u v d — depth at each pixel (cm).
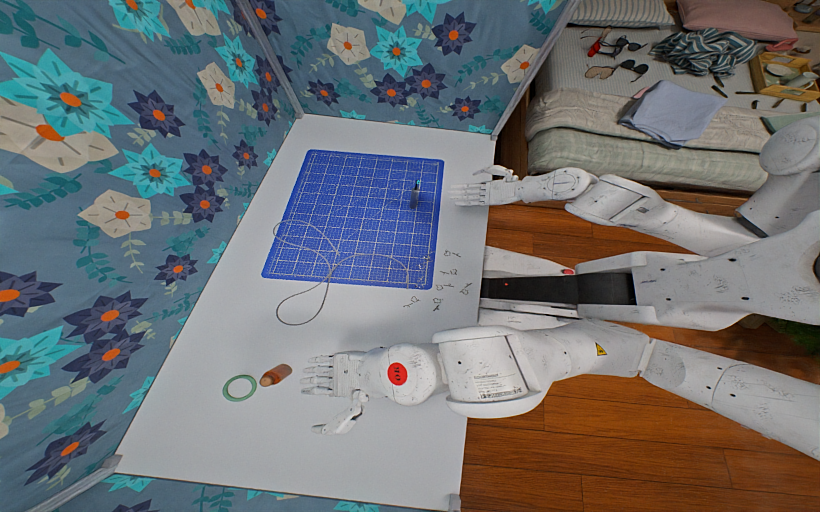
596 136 106.7
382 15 53.7
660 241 154.1
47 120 31.2
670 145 101.9
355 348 58.8
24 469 36.7
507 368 22.5
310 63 67.2
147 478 48.0
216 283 63.2
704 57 128.2
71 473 42.9
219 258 65.4
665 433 115.4
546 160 106.0
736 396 27.2
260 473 49.4
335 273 65.2
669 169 103.5
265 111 69.8
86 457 44.6
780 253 29.6
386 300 63.3
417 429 53.2
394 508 47.7
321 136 83.2
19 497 36.9
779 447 115.1
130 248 43.9
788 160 31.4
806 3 166.3
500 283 88.5
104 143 37.1
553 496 105.1
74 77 32.6
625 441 113.6
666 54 133.9
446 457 51.6
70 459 42.2
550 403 118.1
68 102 32.6
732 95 130.8
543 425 114.6
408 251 68.4
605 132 104.2
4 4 26.5
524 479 106.8
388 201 74.3
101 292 41.1
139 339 49.2
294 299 62.5
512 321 96.1
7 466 34.8
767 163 34.2
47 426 38.2
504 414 19.7
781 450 114.7
